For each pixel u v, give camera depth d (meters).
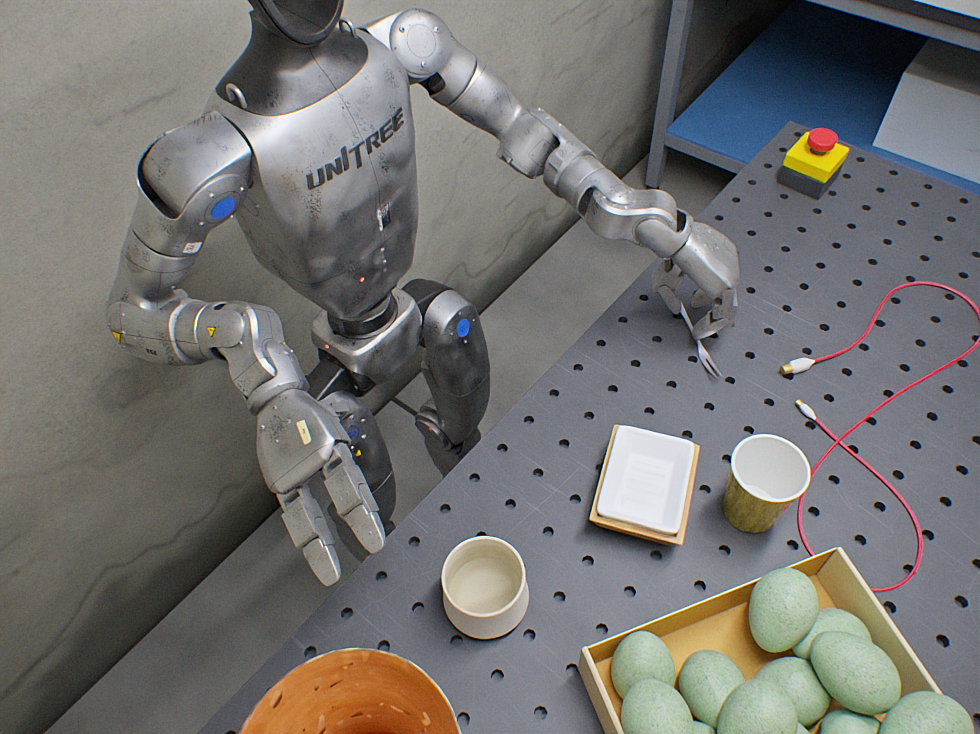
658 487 0.829
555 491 0.858
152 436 1.294
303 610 1.565
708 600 0.714
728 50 2.564
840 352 0.959
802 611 0.677
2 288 0.958
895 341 0.972
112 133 0.973
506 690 0.731
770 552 0.807
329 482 0.675
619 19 1.872
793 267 1.056
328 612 0.782
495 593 0.781
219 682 1.483
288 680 0.607
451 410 1.267
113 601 1.422
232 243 1.226
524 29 1.576
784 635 0.681
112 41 0.917
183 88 1.022
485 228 1.849
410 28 0.797
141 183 0.718
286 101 0.710
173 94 1.015
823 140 1.097
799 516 0.827
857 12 1.614
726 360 0.962
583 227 2.228
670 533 0.776
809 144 1.106
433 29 0.811
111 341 1.130
